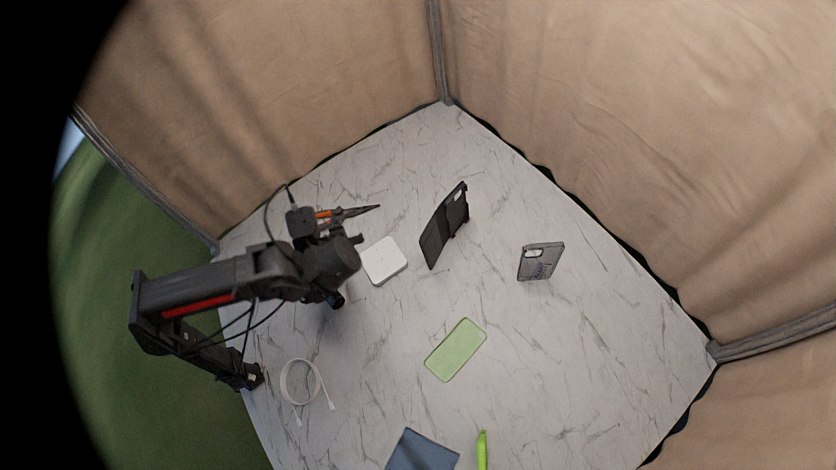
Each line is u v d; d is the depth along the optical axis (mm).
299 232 409
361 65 723
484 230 738
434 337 615
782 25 170
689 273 581
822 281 281
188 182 551
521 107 737
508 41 594
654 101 420
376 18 627
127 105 283
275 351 587
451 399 554
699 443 383
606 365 579
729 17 222
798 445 184
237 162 645
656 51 357
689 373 555
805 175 256
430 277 680
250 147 645
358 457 488
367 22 621
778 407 275
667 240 593
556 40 497
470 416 538
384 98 866
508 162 846
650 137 470
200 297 260
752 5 185
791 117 233
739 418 352
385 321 631
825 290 277
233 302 305
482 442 392
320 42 580
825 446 140
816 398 207
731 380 470
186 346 301
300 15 487
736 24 222
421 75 887
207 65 406
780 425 251
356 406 540
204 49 372
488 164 843
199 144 518
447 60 870
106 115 244
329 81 687
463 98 940
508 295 658
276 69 554
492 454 500
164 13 229
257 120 610
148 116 348
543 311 640
